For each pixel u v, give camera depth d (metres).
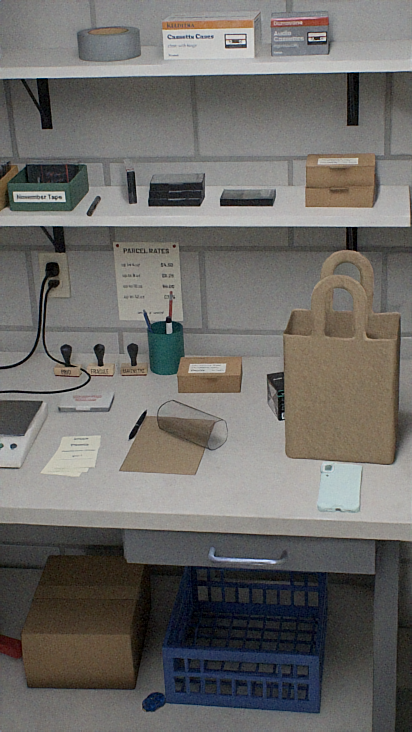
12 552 2.994
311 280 2.555
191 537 2.066
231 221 2.292
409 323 2.564
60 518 2.078
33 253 2.627
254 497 2.073
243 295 2.594
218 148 2.459
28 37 2.419
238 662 2.572
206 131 2.447
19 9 2.397
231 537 2.053
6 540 2.980
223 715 2.425
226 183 2.490
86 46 2.239
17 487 2.144
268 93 2.394
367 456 2.156
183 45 2.210
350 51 2.214
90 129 2.482
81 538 2.943
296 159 2.446
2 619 2.761
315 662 2.361
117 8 2.366
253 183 2.481
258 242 2.536
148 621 2.722
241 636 2.660
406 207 2.286
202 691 2.439
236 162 2.467
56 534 2.949
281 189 2.443
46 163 2.449
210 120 2.436
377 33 2.311
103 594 2.580
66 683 2.514
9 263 2.647
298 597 2.786
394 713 2.216
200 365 2.500
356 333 2.054
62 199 2.356
